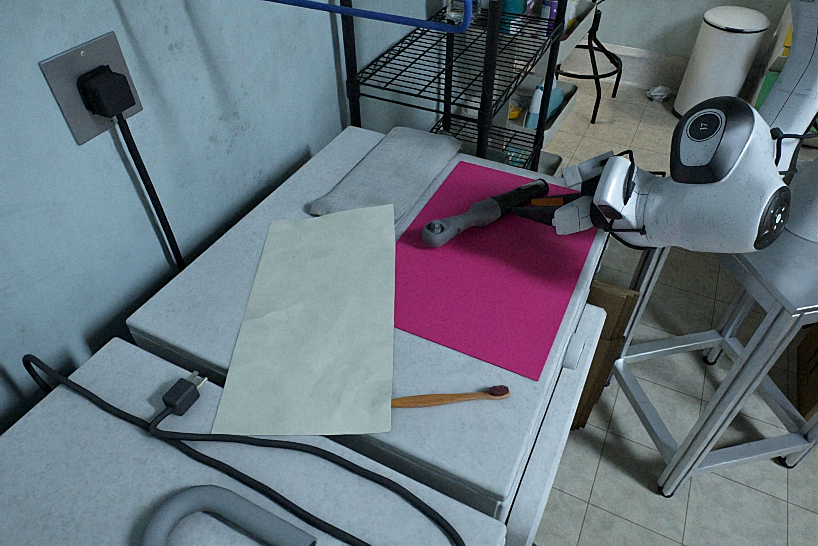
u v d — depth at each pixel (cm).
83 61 72.0
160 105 85.7
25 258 73.6
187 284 80.0
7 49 64.0
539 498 75.8
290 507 55.9
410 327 73.4
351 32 118.1
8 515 55.9
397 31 147.4
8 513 56.0
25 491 57.7
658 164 255.3
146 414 64.5
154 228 92.2
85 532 54.7
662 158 259.0
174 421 63.8
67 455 60.7
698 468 133.6
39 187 72.4
